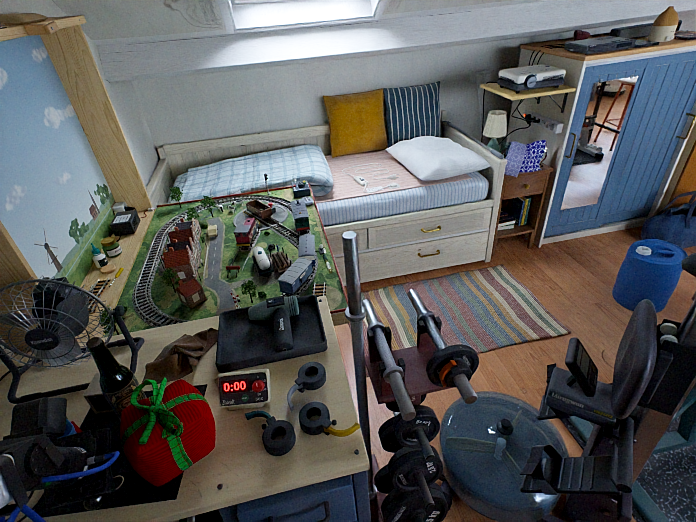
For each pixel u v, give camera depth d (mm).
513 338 2193
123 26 2014
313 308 1142
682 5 2621
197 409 760
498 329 2256
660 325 1015
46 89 1558
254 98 2792
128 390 822
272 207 1904
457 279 2645
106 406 903
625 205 2897
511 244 2950
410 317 2385
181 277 1495
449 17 2413
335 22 2278
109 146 1846
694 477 1568
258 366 989
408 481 1220
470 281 2621
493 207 2552
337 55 2341
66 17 1494
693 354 931
